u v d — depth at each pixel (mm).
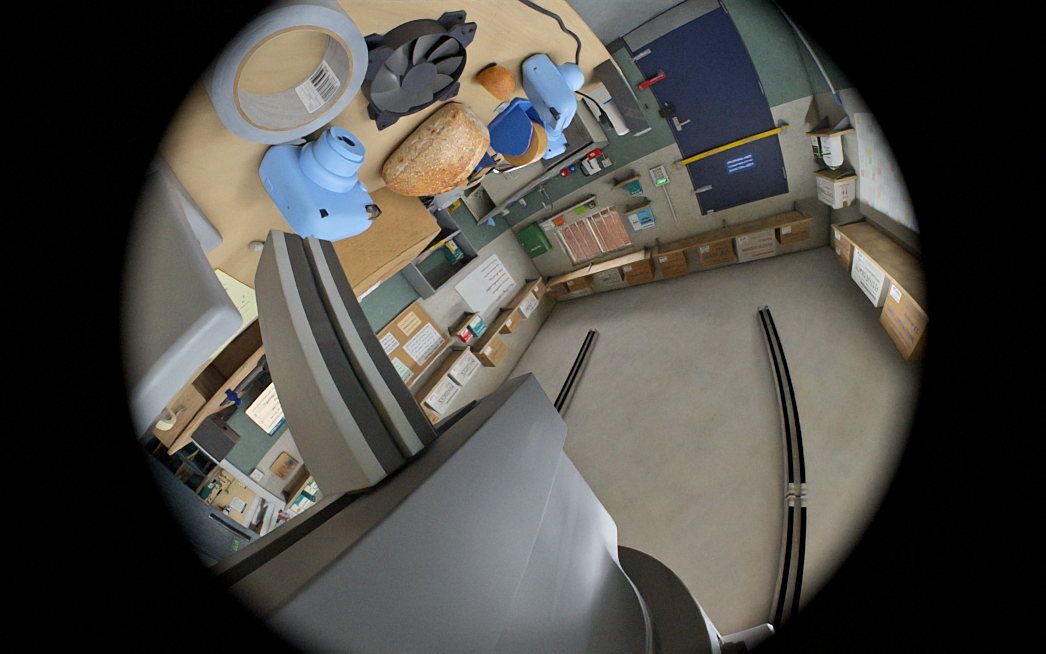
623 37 1172
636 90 1499
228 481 1578
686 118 1456
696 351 1673
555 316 3673
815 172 955
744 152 1351
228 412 844
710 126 1384
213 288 55
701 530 748
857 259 699
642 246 2622
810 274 1276
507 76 222
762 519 588
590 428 1742
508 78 225
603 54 294
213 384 730
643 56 1232
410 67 140
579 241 4993
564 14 158
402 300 2187
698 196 1889
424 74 158
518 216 3244
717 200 1797
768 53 658
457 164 323
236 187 117
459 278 2708
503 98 252
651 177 2033
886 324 486
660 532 867
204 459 1369
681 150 1688
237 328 70
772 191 1393
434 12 101
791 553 363
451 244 2497
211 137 62
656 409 1526
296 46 61
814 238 1331
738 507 715
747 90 979
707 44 890
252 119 66
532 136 415
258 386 1098
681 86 1274
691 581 571
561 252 3316
